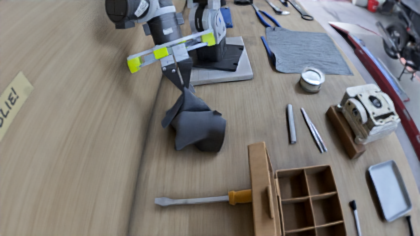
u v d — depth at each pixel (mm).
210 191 347
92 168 244
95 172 249
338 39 2172
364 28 2205
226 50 577
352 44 2082
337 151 357
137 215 328
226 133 424
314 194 310
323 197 292
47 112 172
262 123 428
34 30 146
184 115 376
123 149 337
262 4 869
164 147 420
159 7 273
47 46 168
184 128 363
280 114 437
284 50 593
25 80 140
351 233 252
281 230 261
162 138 436
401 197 259
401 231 220
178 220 318
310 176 333
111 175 288
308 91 469
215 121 357
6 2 101
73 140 212
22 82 136
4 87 115
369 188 293
